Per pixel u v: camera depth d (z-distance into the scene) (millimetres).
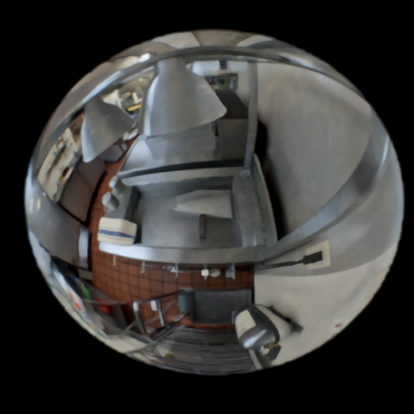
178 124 164
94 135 151
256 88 275
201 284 1183
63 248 654
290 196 466
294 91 223
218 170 668
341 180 187
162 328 413
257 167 556
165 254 489
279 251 264
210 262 468
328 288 168
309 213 338
